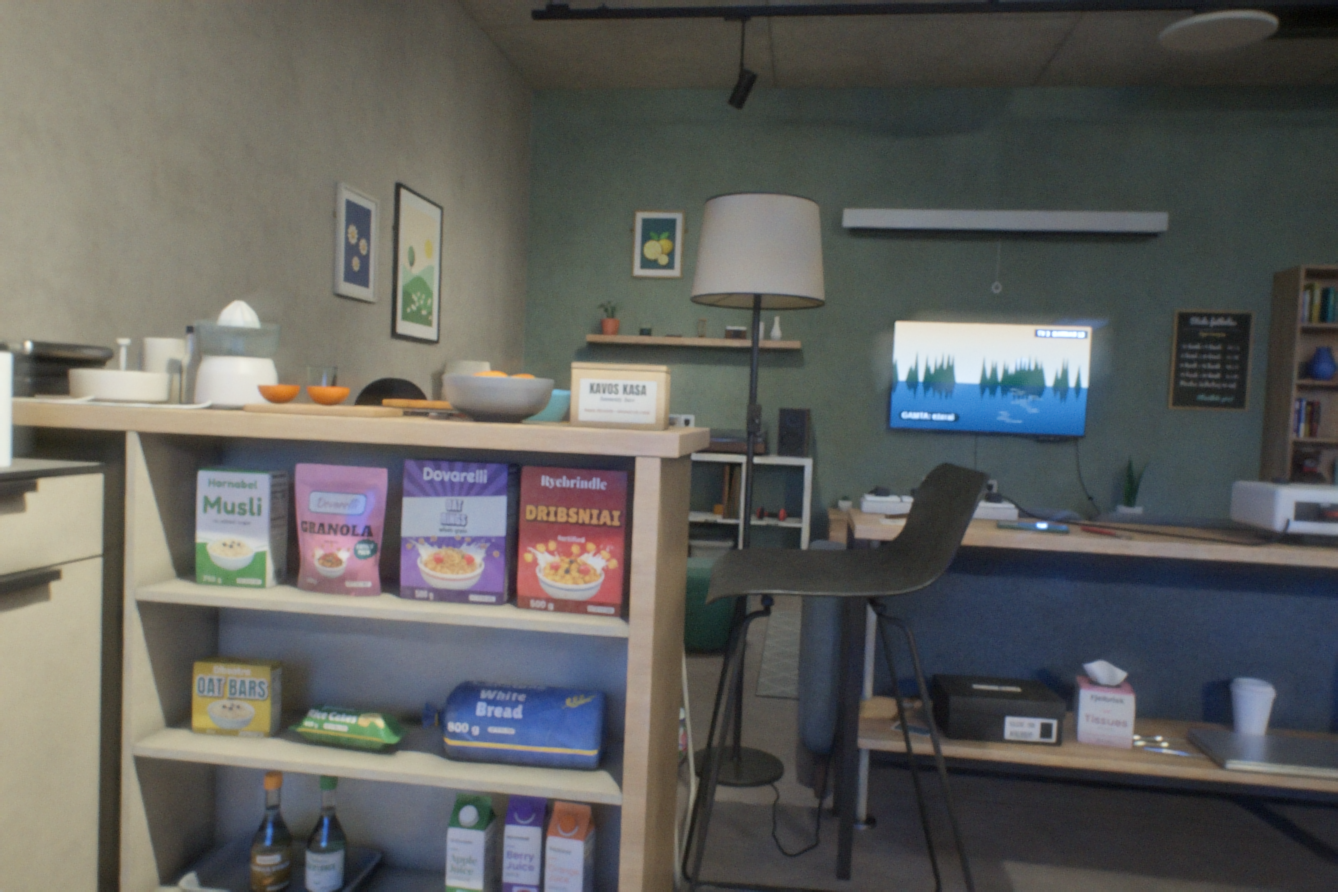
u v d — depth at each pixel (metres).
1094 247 5.502
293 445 1.870
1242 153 5.369
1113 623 2.360
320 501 1.689
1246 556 1.953
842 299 5.718
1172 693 2.348
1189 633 2.337
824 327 5.740
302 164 3.320
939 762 1.507
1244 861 2.275
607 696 1.800
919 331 5.586
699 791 2.006
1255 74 5.172
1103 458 5.543
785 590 1.543
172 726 1.771
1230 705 2.332
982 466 5.642
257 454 1.882
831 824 2.383
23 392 1.792
